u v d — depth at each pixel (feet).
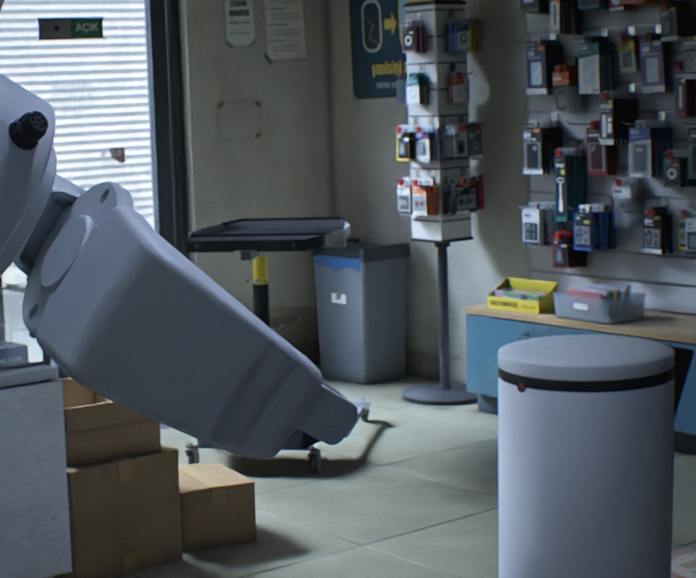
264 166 20.789
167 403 1.525
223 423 1.539
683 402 15.043
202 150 20.207
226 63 20.332
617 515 8.938
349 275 19.880
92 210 1.797
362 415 17.342
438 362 19.901
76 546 12.080
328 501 14.321
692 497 13.665
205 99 20.182
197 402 1.529
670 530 9.225
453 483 14.725
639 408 8.898
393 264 19.883
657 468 9.013
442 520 13.477
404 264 19.992
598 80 16.712
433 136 18.193
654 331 15.325
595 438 8.897
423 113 18.366
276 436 1.557
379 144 20.555
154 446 12.553
